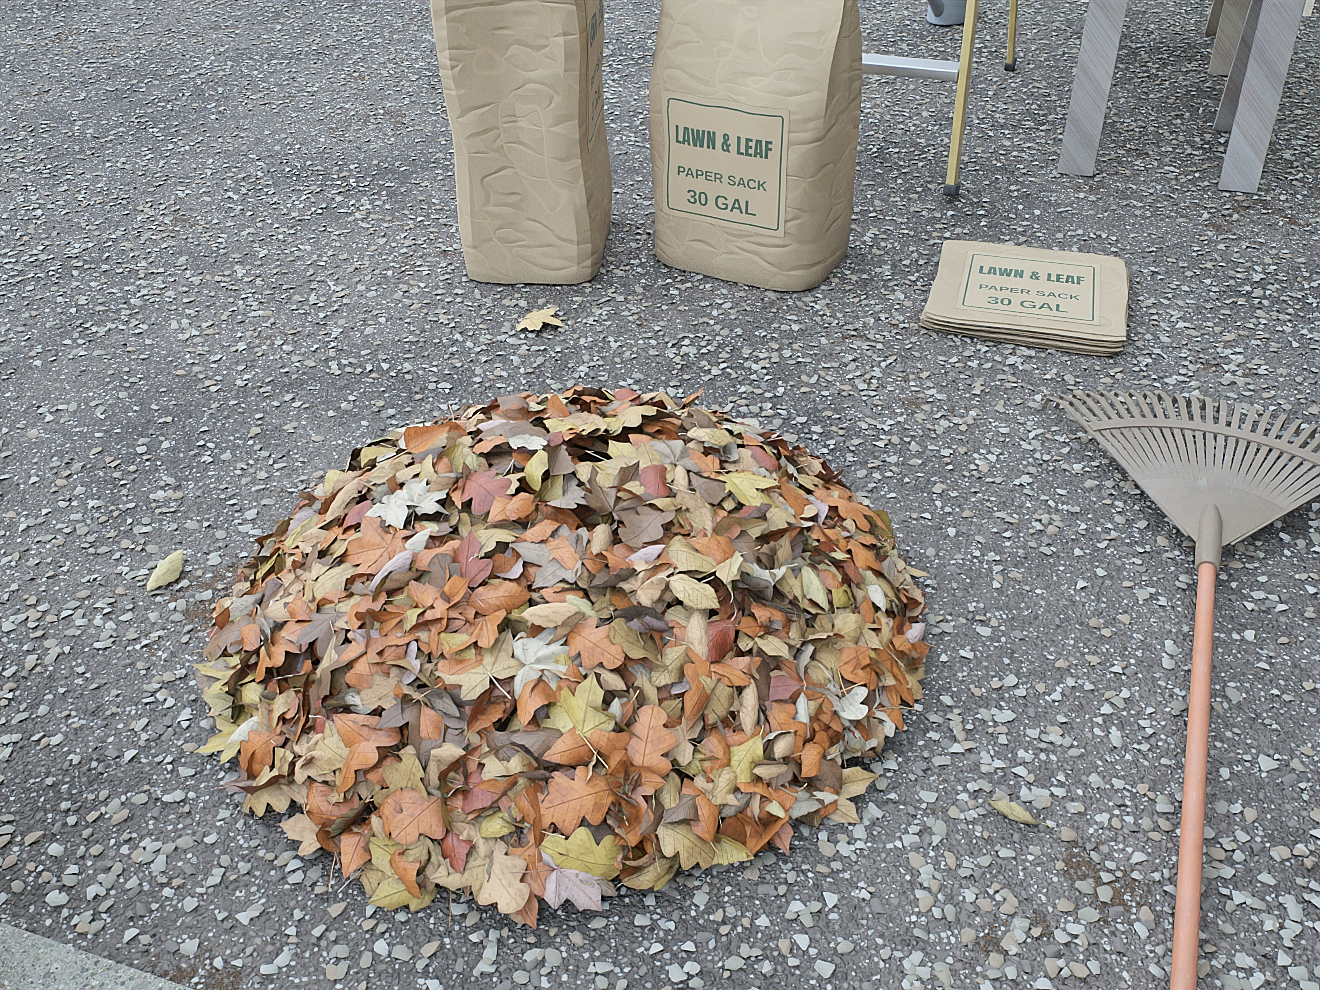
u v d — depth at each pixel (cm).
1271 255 264.0
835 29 224.2
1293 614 170.2
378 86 371.5
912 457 203.4
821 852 138.8
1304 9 274.1
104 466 205.1
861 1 442.5
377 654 142.2
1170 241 270.7
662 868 132.7
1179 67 372.6
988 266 252.9
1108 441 206.3
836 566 159.2
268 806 145.8
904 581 169.0
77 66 394.1
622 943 129.9
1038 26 411.9
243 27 428.0
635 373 227.7
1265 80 281.9
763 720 140.2
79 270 268.6
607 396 189.7
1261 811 142.5
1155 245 268.0
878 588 159.9
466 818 133.2
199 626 172.2
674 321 244.2
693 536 154.6
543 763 133.7
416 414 217.3
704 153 242.3
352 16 438.2
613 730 135.6
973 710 156.4
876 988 125.1
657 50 240.2
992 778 147.3
